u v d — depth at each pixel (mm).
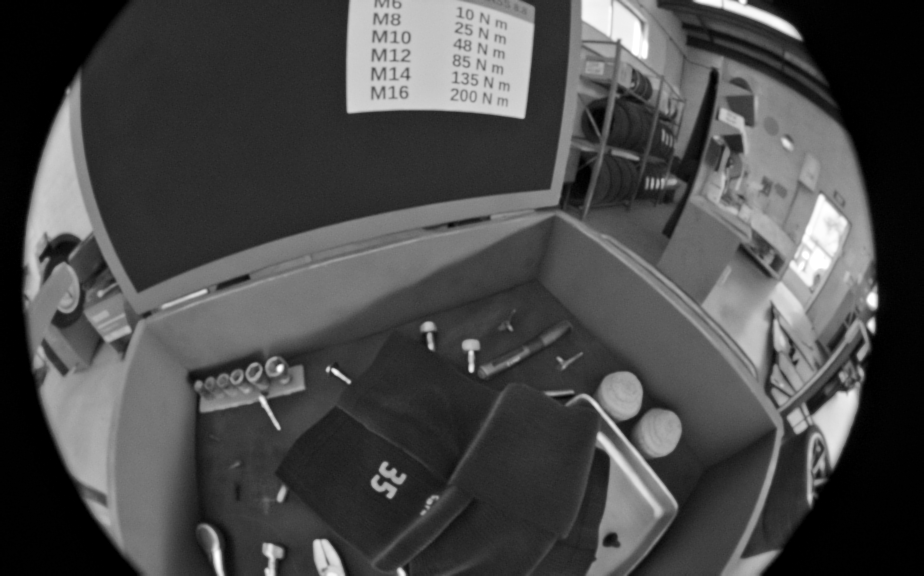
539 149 297
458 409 256
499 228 330
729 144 822
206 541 71
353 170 218
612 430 209
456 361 314
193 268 179
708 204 818
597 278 323
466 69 199
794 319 1282
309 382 273
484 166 279
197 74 88
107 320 554
